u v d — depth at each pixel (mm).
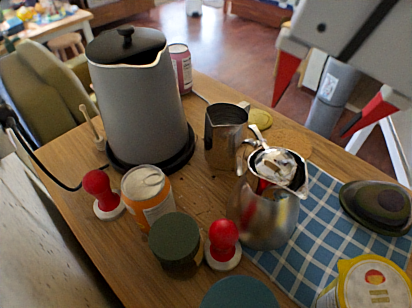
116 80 300
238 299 200
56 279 211
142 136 368
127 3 2992
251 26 3186
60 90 789
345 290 219
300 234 369
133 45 301
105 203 362
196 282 322
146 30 334
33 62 786
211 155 424
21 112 722
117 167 421
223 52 2624
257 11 3152
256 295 202
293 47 171
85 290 272
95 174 324
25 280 150
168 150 410
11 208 228
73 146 483
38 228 275
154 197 280
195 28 3089
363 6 127
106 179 333
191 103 583
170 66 342
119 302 400
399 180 537
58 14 1410
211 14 3488
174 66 533
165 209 305
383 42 139
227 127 370
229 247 278
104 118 362
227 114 438
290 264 338
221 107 423
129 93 314
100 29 3111
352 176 446
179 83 568
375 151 1682
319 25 143
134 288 314
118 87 307
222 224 279
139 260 339
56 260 254
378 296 214
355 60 155
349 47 147
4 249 151
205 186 425
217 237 273
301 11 142
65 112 831
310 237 365
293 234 368
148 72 294
